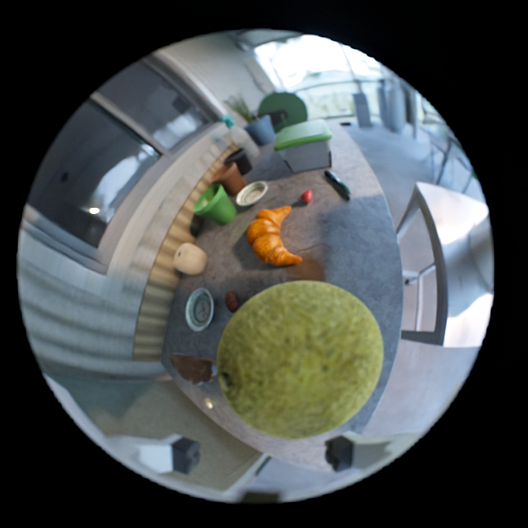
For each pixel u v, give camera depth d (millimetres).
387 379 81
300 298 74
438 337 72
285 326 61
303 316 63
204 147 413
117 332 228
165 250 345
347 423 75
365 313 67
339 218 205
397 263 130
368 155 1099
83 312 153
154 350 299
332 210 218
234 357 63
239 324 78
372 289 142
